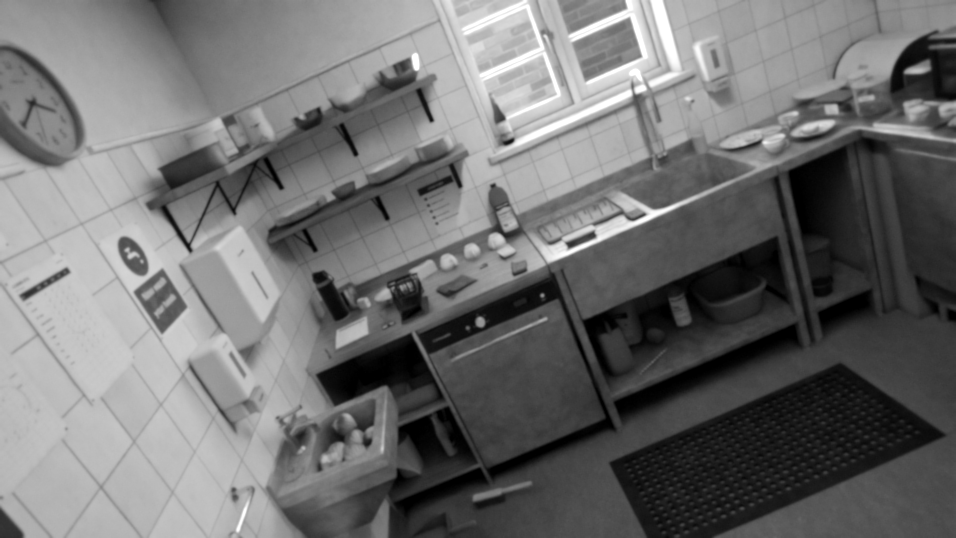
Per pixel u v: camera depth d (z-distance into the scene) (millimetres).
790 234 2484
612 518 2270
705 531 2044
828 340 2665
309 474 1769
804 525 1921
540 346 2496
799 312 2586
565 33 2831
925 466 1925
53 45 1599
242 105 2616
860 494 1935
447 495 2777
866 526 1830
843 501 1938
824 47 2819
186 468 1408
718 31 2744
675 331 2870
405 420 2561
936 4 2461
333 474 1723
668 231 2379
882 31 2811
